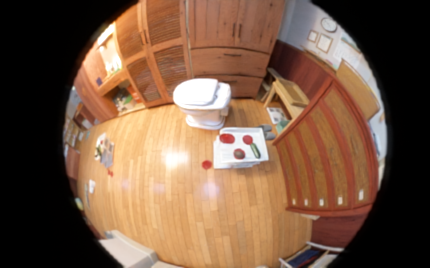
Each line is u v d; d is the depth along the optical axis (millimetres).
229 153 777
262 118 1276
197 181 873
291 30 570
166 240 522
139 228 502
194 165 942
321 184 419
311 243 379
